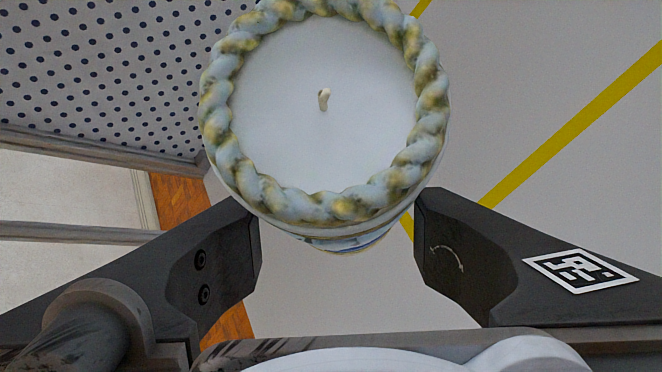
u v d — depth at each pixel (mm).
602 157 405
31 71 664
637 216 380
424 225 135
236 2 711
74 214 2481
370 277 581
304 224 101
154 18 678
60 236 610
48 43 644
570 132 428
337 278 623
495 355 53
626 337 73
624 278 88
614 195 395
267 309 726
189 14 695
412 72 105
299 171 104
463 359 55
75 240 628
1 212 2241
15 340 78
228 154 97
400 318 539
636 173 385
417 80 100
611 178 398
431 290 514
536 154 448
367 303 579
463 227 120
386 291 559
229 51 103
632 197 385
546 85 450
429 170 99
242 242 132
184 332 79
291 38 110
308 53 110
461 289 125
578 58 432
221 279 127
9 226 577
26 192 2398
